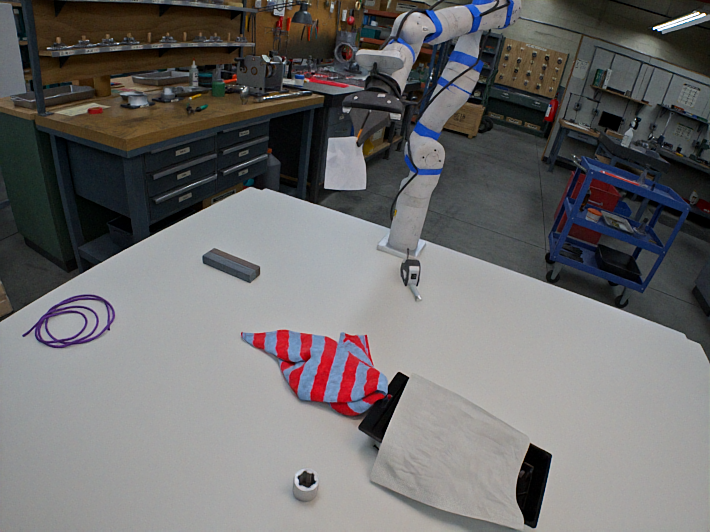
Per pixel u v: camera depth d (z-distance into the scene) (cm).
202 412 60.5
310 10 333.4
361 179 66.6
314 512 49.9
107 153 141.3
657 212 243.2
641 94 494.6
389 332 85.3
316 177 288.4
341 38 379.9
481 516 48.2
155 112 153.0
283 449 57.7
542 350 87.5
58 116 136.2
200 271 92.8
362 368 67.6
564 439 66.1
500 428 61.7
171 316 78.0
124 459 50.4
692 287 301.8
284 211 127.6
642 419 71.8
